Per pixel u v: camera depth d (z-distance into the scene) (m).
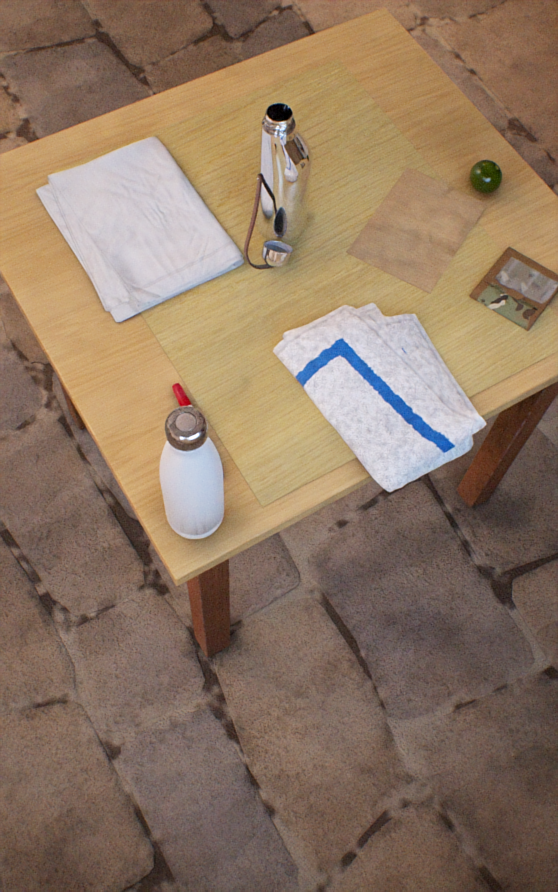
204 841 1.631
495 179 1.344
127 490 1.143
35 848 1.615
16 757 1.680
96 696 1.734
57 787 1.660
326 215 1.347
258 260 1.306
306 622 1.814
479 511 1.931
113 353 1.230
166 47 2.502
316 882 1.612
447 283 1.302
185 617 1.812
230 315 1.263
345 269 1.305
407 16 2.594
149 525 1.124
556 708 1.758
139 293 1.260
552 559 1.895
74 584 1.827
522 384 1.234
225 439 1.179
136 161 1.364
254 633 1.800
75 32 2.512
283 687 1.756
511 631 1.822
